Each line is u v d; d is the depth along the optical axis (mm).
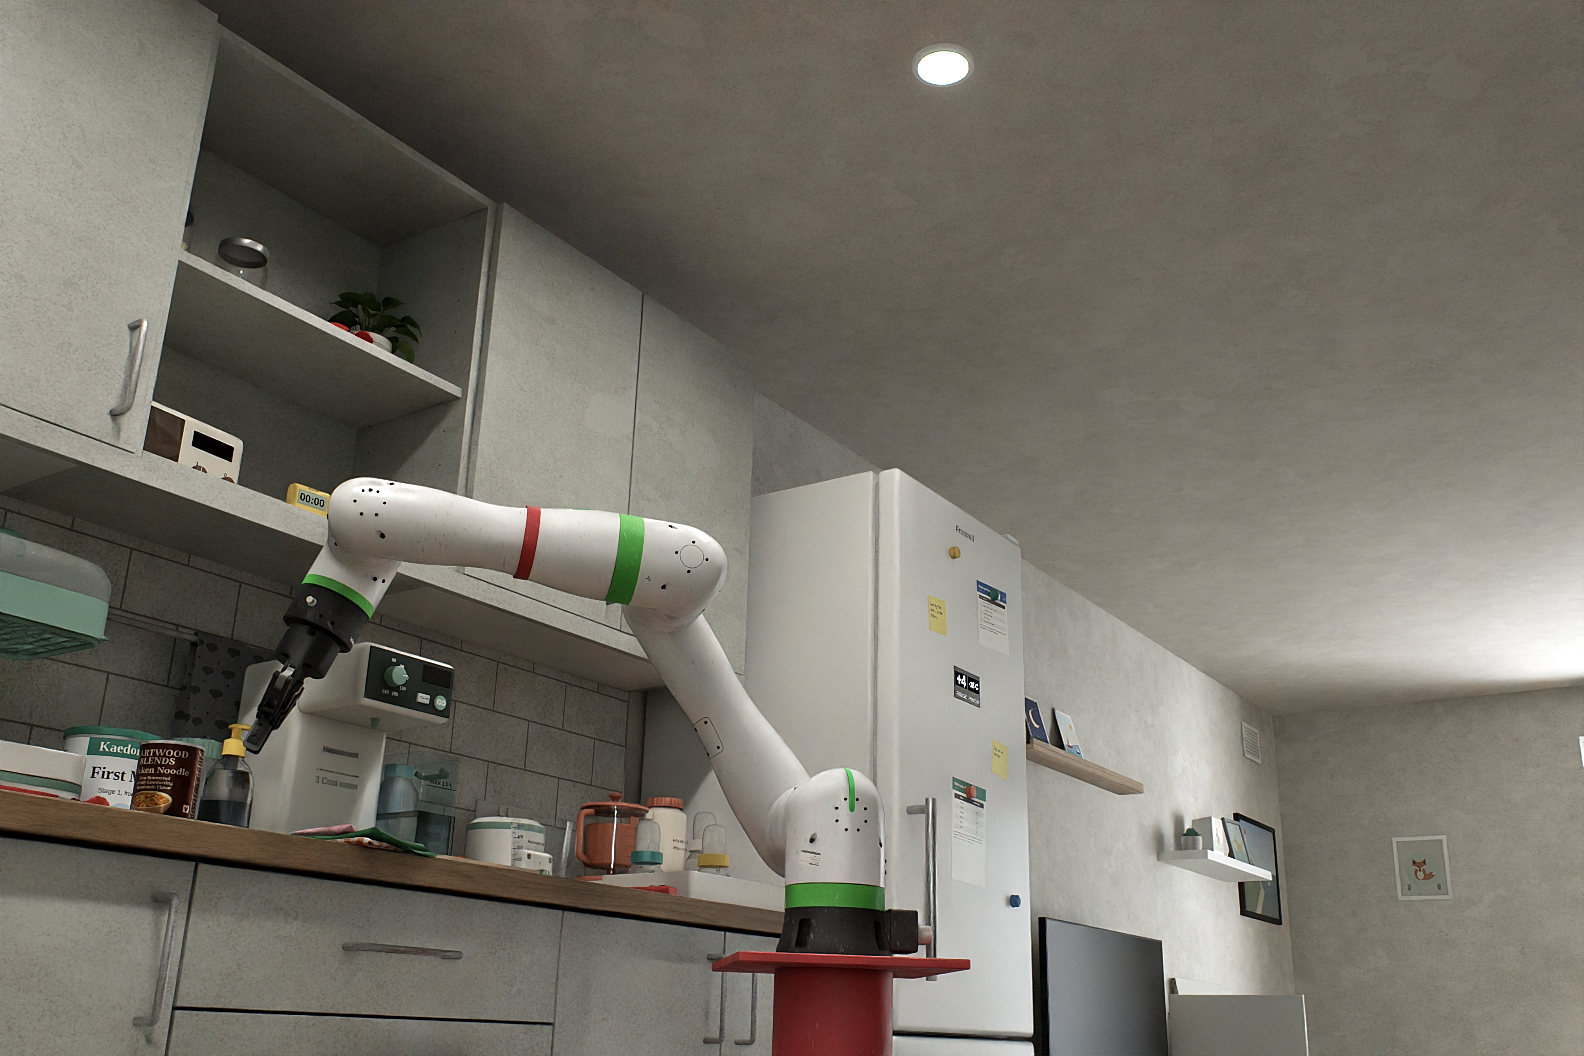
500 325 2612
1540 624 5704
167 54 2118
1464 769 6762
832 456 4142
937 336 3548
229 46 2251
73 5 2004
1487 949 6495
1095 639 5555
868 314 3451
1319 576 5216
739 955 1785
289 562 2401
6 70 1906
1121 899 5348
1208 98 2642
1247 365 3651
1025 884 3231
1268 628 5858
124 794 1970
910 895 2810
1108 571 5226
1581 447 4076
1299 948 6942
